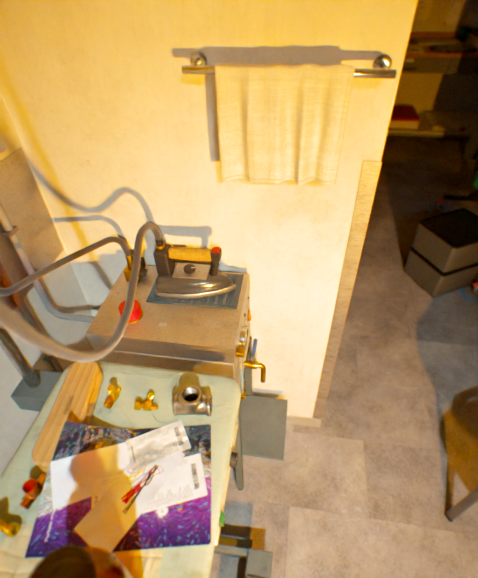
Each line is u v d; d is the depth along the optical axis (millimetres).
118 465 714
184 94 841
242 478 1438
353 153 874
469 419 1722
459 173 3526
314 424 1692
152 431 763
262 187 965
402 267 2529
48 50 821
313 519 1434
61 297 1211
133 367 886
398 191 3289
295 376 1481
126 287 1089
